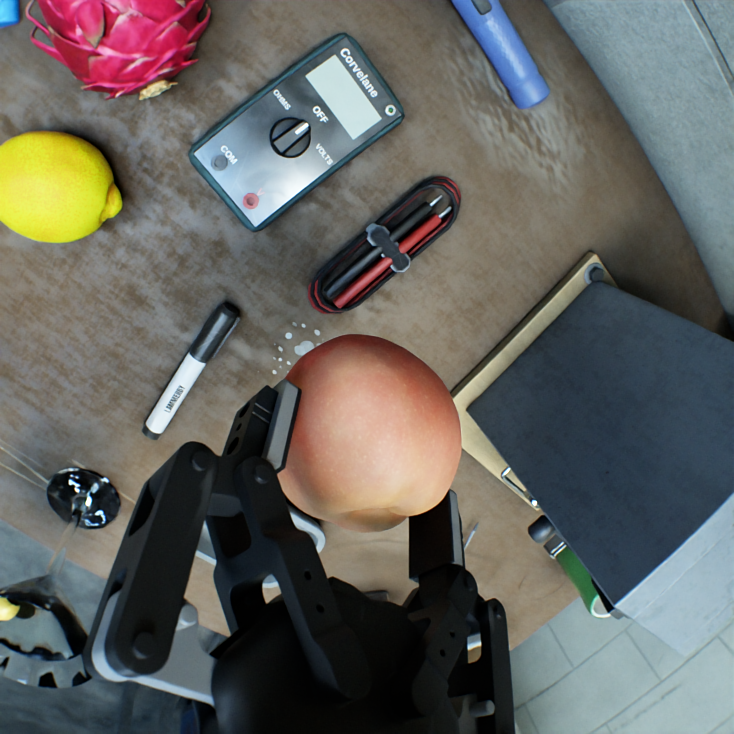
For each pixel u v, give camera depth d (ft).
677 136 1.113
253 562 0.397
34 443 1.280
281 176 1.049
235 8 0.960
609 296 1.286
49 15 0.697
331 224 1.216
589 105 1.207
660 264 1.461
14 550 4.679
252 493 0.412
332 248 1.242
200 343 1.216
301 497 0.562
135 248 1.138
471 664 0.513
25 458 1.292
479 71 1.124
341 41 0.952
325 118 1.016
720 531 0.764
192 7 0.801
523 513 1.779
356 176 1.179
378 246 1.189
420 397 0.545
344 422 0.515
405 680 0.385
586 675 4.079
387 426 0.514
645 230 1.400
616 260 1.421
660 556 0.769
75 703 5.976
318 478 0.524
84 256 1.117
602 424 1.056
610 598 0.792
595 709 3.777
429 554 0.595
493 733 0.432
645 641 3.877
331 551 1.658
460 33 1.076
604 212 1.348
